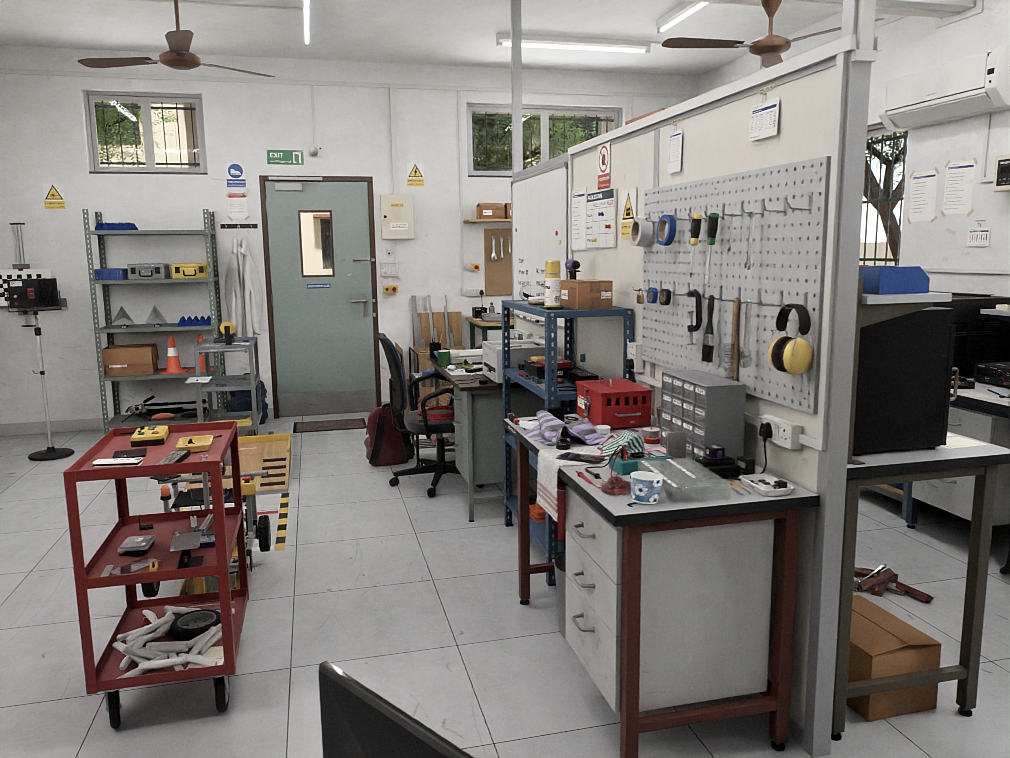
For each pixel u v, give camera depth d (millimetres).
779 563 2186
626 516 1988
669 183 2923
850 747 2273
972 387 3732
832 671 2197
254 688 2621
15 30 5561
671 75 7253
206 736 2365
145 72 6208
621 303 3437
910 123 4657
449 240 6992
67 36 5727
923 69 4684
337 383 6950
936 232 4649
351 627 3036
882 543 3817
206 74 6315
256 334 6684
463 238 7006
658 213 3028
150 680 2348
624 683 2111
